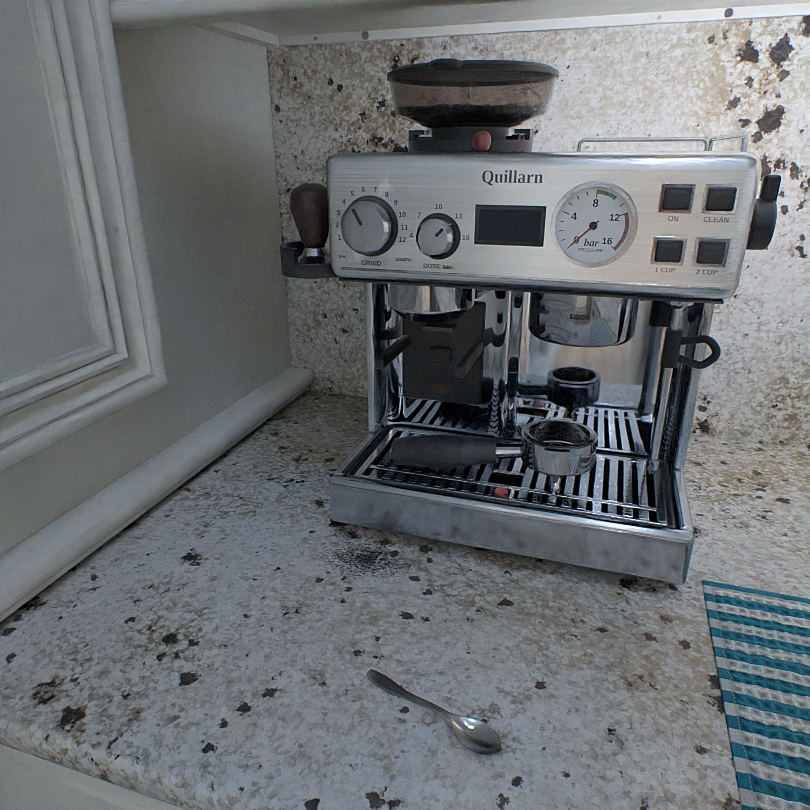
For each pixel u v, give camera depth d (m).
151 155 0.643
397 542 0.607
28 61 0.501
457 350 0.650
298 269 0.565
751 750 0.392
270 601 0.528
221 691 0.441
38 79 0.511
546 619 0.507
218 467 0.753
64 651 0.476
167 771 0.385
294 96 0.830
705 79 0.684
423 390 0.679
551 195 0.460
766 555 0.586
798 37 0.647
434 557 0.585
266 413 0.848
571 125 0.741
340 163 0.501
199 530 0.628
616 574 0.560
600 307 0.507
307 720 0.418
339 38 0.783
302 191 0.553
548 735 0.406
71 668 0.461
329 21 0.715
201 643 0.484
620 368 0.608
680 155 0.430
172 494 0.694
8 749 0.466
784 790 0.368
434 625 0.501
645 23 0.680
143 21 0.541
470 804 0.364
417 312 0.560
